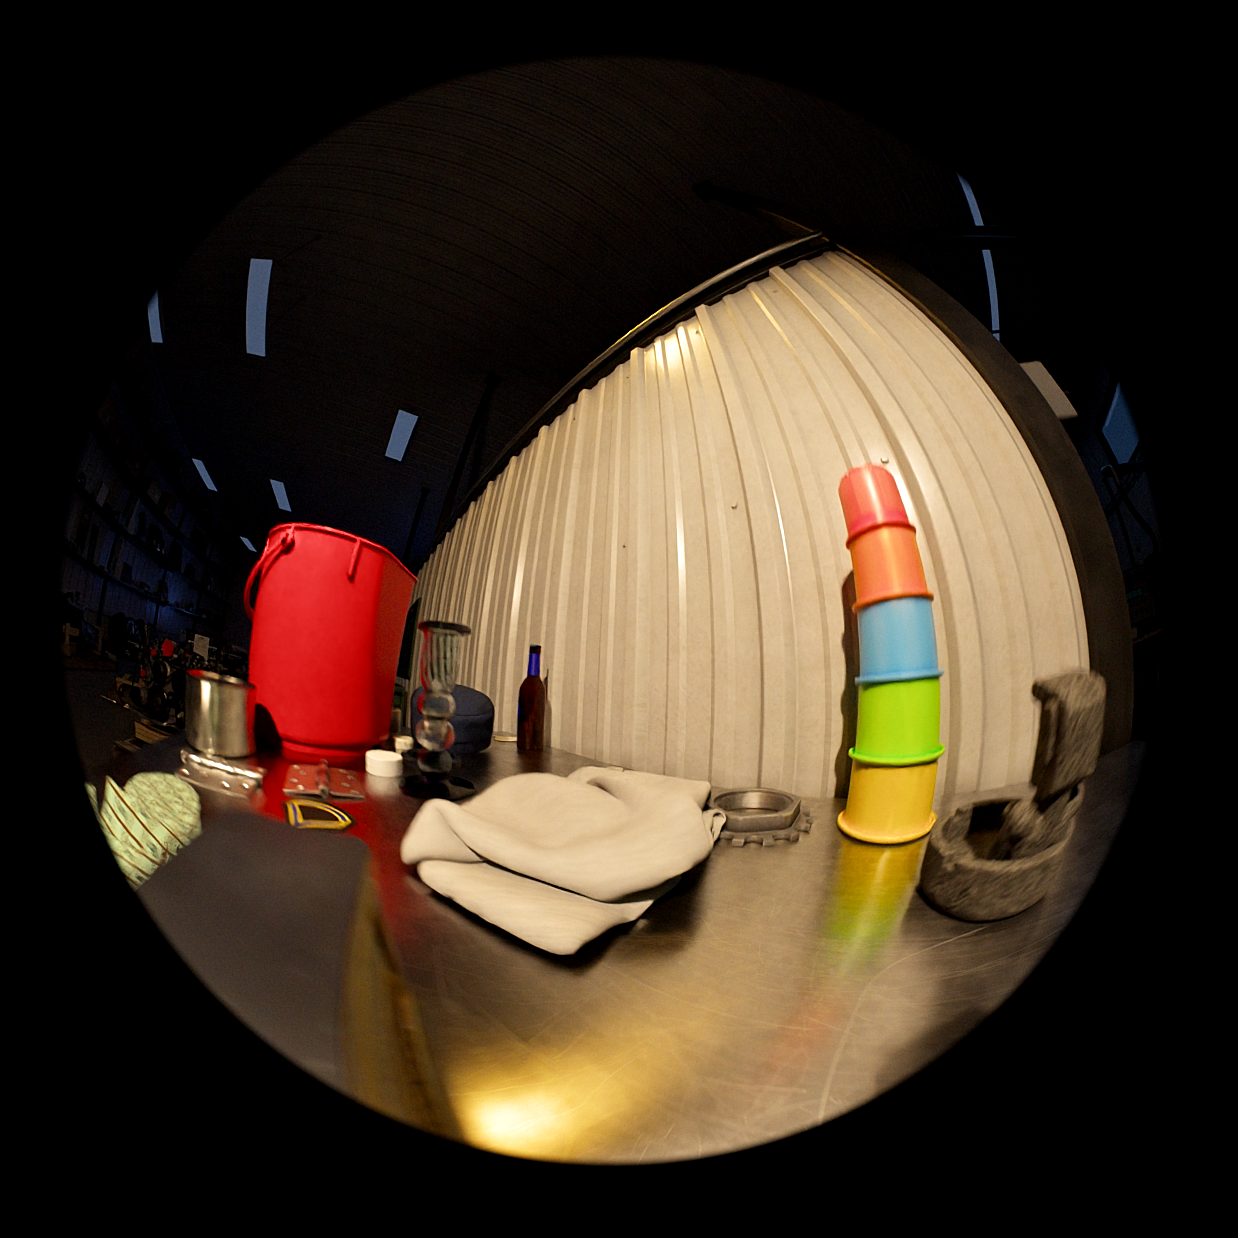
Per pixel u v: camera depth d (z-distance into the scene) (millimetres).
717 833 221
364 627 369
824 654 360
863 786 188
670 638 545
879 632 209
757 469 460
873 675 209
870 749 194
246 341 814
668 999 61
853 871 129
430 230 1106
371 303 1675
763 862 176
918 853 113
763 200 466
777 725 369
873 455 332
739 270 520
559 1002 59
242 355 1228
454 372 2958
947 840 92
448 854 150
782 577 415
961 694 203
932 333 210
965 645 209
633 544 640
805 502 407
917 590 186
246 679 2546
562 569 821
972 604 207
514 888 123
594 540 775
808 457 409
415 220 936
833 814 234
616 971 81
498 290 1983
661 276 1891
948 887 52
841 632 343
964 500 227
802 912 105
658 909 134
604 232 1443
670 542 588
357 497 5333
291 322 1327
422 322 2152
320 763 240
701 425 582
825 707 344
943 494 244
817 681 360
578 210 1206
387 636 431
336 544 332
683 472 605
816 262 373
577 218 1290
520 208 1119
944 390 227
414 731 509
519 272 1814
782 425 447
